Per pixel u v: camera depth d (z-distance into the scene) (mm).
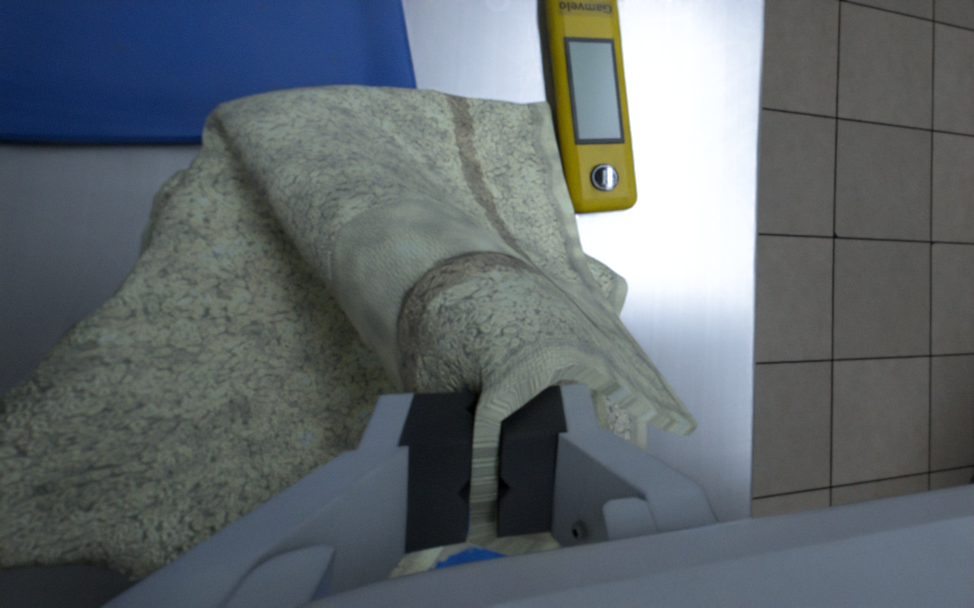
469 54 232
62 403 167
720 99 274
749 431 272
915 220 1427
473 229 133
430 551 188
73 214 191
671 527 64
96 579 193
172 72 192
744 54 279
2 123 181
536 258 199
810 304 1304
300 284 189
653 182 259
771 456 1249
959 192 1485
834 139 1347
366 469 68
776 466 1253
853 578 50
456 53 230
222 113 166
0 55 184
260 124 153
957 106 1495
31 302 189
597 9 235
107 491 174
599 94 234
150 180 195
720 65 274
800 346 1289
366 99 188
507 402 82
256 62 199
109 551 177
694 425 176
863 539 55
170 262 171
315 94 174
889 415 1371
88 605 193
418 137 198
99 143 190
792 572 50
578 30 232
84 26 188
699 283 265
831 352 1319
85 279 191
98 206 192
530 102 240
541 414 86
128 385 170
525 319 98
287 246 187
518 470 81
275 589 53
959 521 60
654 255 258
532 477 82
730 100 276
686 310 262
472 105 222
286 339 186
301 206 130
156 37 192
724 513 265
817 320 1309
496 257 120
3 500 169
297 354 187
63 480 171
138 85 190
